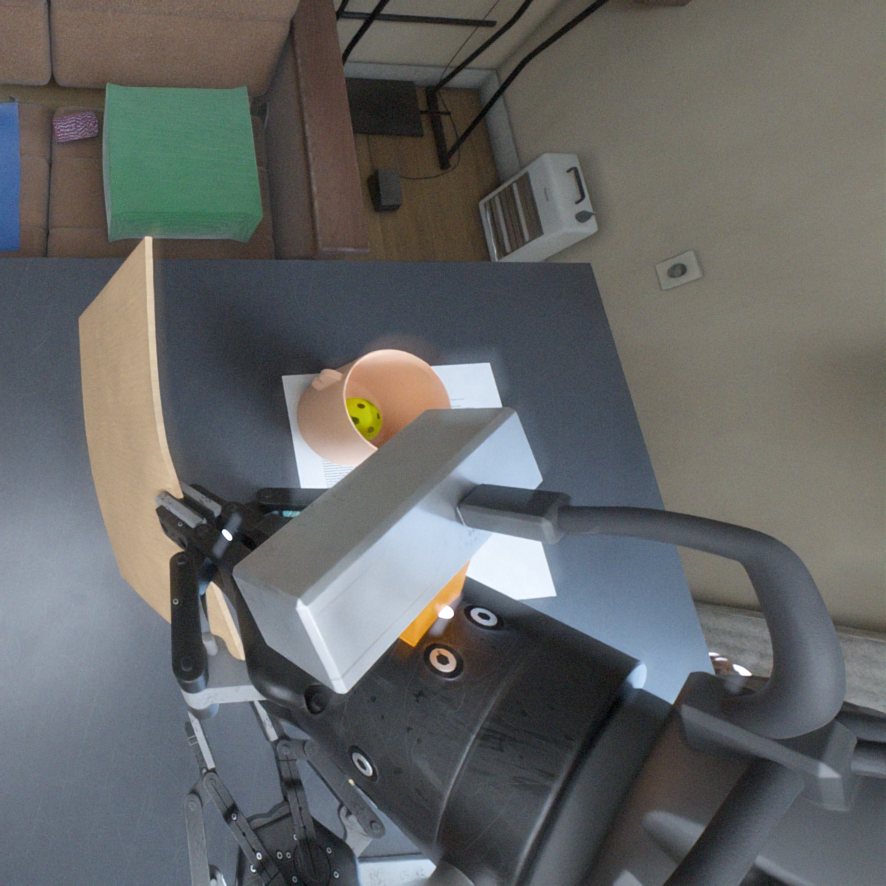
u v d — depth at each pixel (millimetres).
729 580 1117
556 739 94
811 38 1006
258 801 602
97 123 1239
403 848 597
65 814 587
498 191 1618
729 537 73
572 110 1503
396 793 113
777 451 1043
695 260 1185
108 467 381
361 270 801
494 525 103
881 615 903
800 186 1017
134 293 271
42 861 574
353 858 279
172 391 730
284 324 769
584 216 1384
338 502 118
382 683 119
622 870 78
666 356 1247
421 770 108
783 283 1039
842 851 65
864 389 928
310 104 1064
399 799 113
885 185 908
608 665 103
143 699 623
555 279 818
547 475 729
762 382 1069
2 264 768
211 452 710
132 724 615
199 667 156
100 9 1080
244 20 1102
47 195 1205
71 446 701
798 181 1020
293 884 276
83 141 1222
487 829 96
